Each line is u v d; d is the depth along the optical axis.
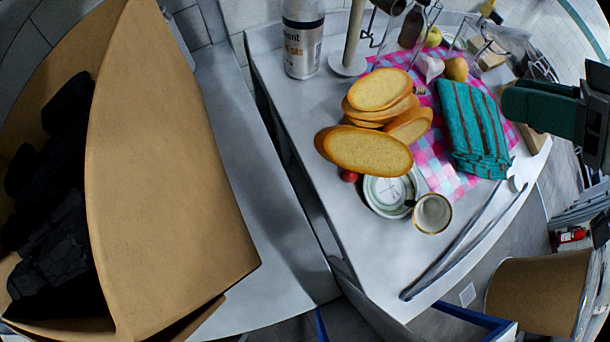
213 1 0.236
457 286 0.959
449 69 0.348
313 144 0.335
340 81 0.379
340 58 0.368
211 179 0.162
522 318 0.481
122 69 0.065
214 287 0.081
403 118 0.283
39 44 0.096
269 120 0.731
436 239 0.283
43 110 0.090
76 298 0.077
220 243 0.118
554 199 1.101
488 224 0.286
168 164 0.092
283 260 0.205
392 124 0.282
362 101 0.266
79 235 0.063
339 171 0.321
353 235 0.290
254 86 0.541
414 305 0.250
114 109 0.055
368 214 0.299
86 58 0.128
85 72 0.112
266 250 0.209
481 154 0.300
